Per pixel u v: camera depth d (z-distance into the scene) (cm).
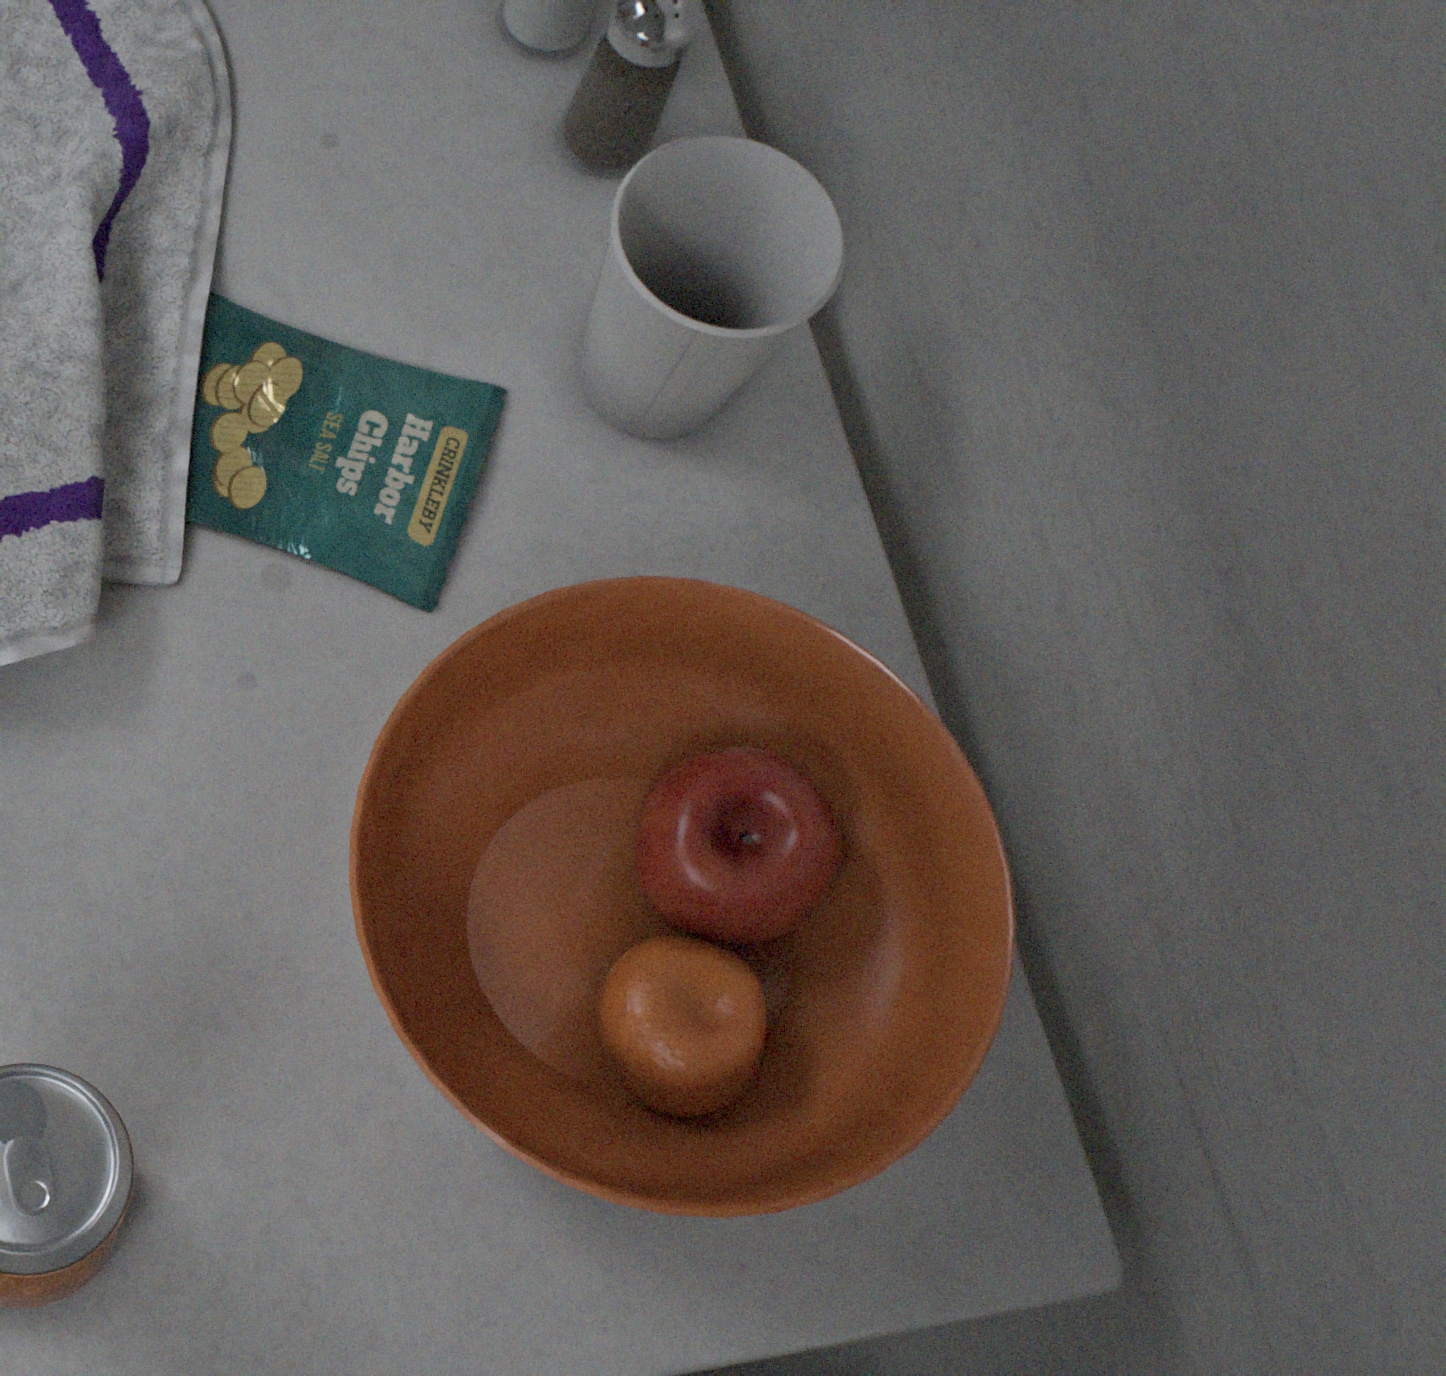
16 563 78.6
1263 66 63.7
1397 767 62.8
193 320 86.7
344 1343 74.4
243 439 85.1
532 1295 75.1
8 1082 66.4
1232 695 69.8
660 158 79.2
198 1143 76.6
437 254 88.8
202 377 86.4
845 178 89.8
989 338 80.8
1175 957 75.2
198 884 79.7
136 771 81.2
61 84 90.7
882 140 86.3
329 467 84.6
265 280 88.3
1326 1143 68.7
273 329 86.8
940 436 85.4
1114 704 76.5
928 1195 76.5
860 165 88.3
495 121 91.0
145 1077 77.3
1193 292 68.5
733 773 74.3
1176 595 71.9
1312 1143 69.4
